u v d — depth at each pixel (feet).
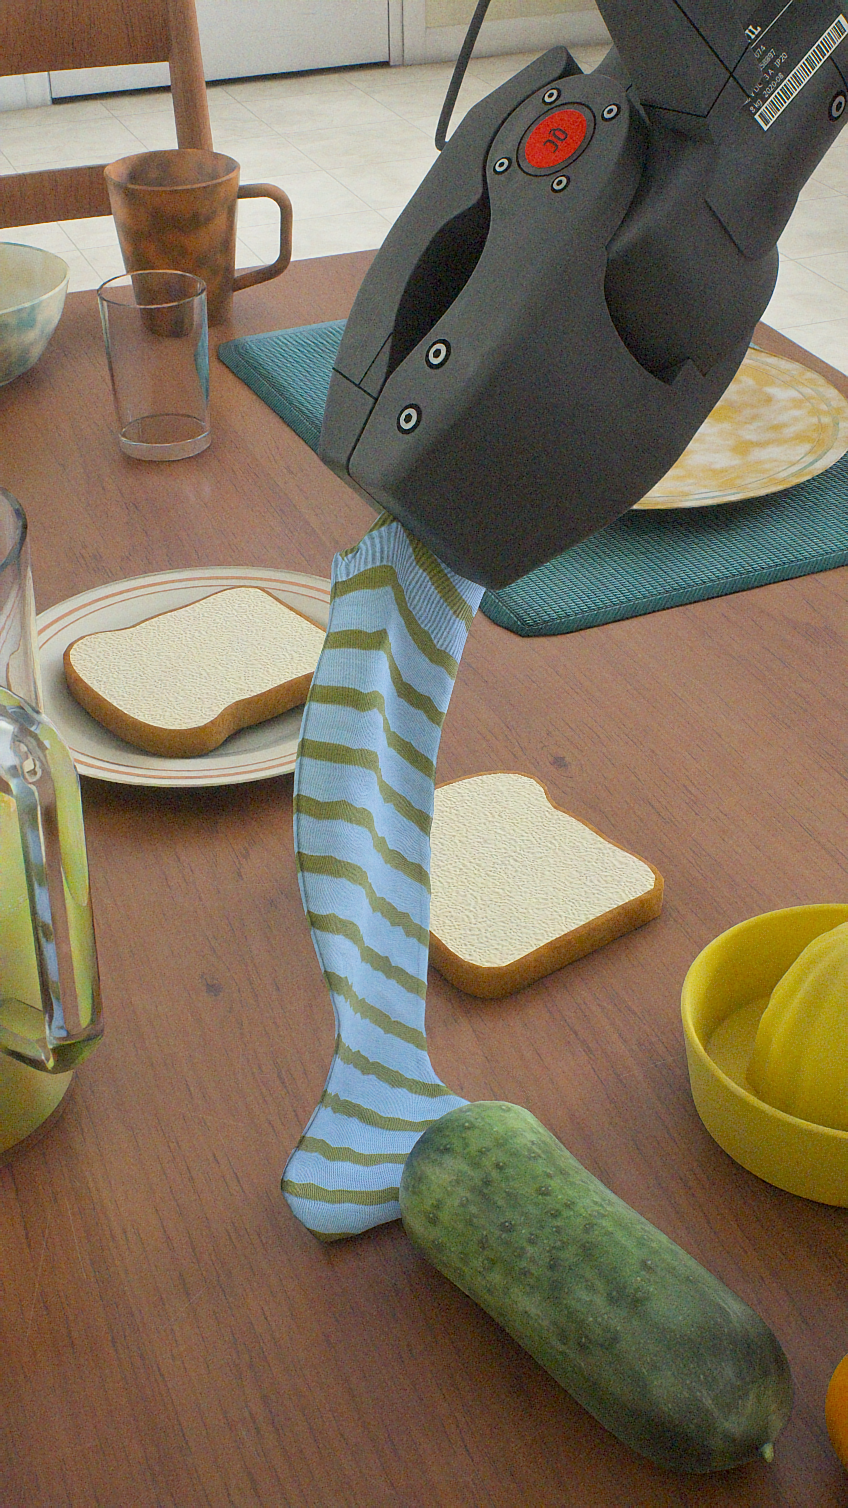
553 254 1.603
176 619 3.071
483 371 1.610
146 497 3.614
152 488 3.647
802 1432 1.858
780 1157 2.082
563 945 2.425
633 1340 1.765
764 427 3.769
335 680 1.745
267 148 14.302
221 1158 2.175
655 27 1.548
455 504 1.692
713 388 1.783
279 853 2.662
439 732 1.937
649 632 3.161
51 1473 1.832
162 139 14.542
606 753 2.861
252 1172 2.157
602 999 2.395
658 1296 1.785
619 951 2.473
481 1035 2.342
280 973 2.446
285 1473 1.828
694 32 1.549
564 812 2.658
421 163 13.928
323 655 1.758
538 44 16.646
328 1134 2.083
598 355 1.668
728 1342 1.742
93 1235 2.082
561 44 16.723
